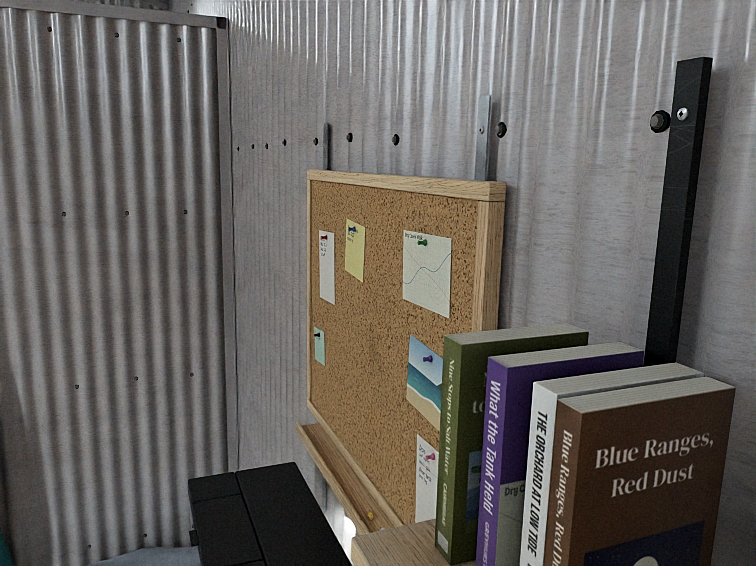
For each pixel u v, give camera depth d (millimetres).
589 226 581
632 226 551
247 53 2095
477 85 755
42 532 2565
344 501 1061
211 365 2711
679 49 479
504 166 707
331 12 1266
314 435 1327
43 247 2375
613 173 560
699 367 480
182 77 2448
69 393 2498
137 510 2697
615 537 385
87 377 2511
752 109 424
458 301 775
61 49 2262
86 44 2290
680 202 467
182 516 2790
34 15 2212
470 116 768
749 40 423
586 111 596
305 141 1517
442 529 531
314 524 1239
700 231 486
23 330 2395
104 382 2542
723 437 407
